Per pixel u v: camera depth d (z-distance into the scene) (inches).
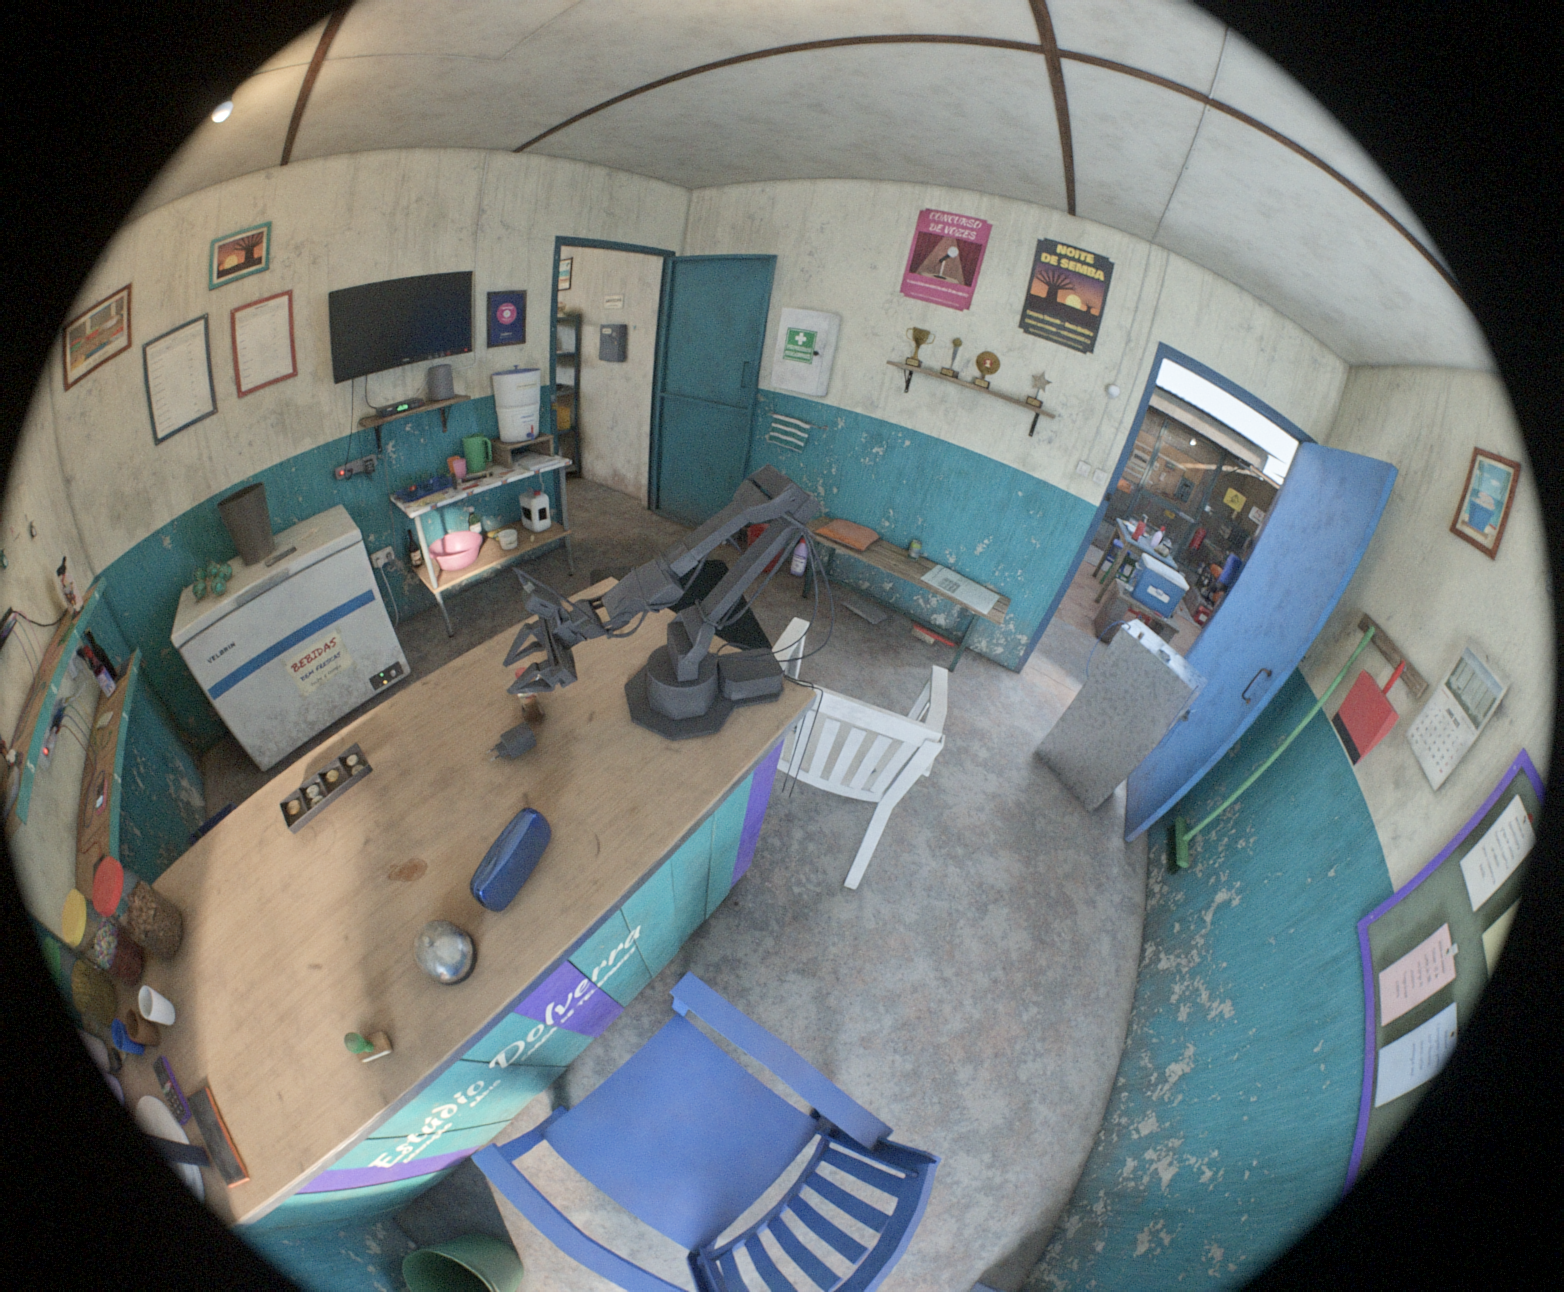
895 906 56.63
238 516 35.32
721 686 33.61
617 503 144.01
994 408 77.25
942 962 50.45
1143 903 56.93
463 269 54.20
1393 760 16.26
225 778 43.12
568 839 23.25
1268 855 33.27
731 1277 10.36
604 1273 8.31
